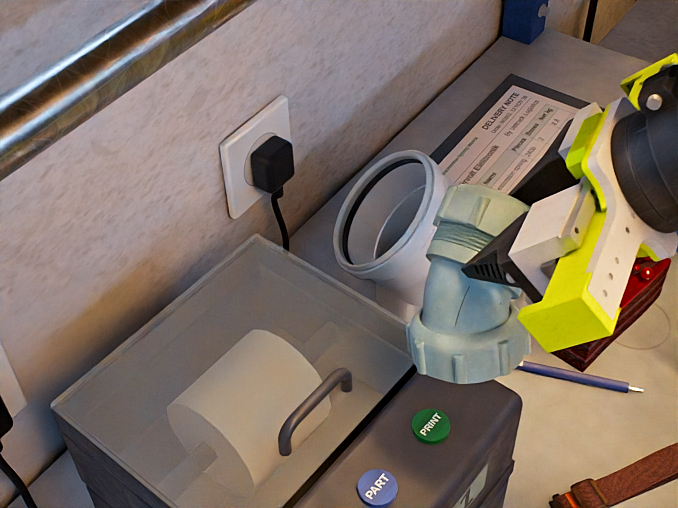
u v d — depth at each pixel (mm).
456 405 594
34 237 639
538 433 751
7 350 664
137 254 743
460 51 1094
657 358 800
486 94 1067
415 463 566
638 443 742
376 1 886
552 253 396
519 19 1116
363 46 902
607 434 749
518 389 782
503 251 421
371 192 822
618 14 1561
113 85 357
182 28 377
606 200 399
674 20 1249
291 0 772
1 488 724
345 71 893
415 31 978
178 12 376
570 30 1391
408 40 974
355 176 976
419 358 497
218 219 818
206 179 778
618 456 734
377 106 978
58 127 342
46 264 660
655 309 837
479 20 1102
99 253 703
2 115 329
